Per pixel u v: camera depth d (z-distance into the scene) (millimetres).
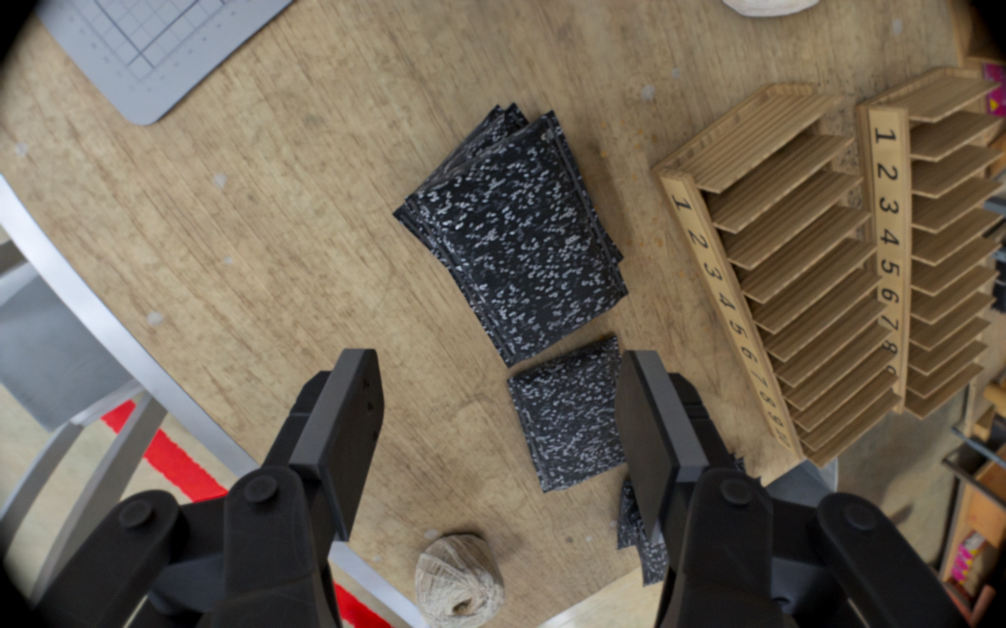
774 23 315
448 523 409
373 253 305
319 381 105
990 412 2027
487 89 285
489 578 377
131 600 59
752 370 405
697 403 101
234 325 298
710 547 66
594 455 396
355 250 301
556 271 275
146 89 233
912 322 430
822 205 305
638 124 318
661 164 326
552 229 265
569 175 265
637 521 423
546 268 273
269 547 65
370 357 108
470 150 261
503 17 272
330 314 313
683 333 397
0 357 730
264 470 77
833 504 72
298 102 261
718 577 62
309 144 271
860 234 411
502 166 244
